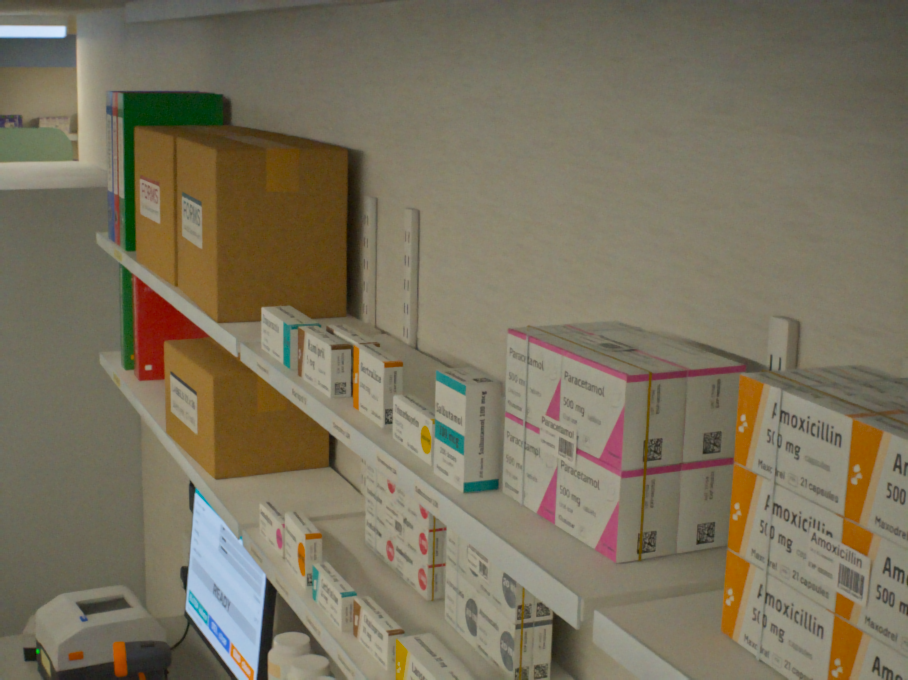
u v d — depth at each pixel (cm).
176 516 343.0
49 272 363.6
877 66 98.9
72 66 929.9
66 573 381.1
